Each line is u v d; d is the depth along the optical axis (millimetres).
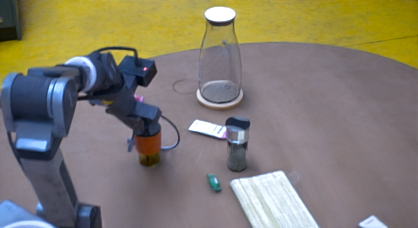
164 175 1429
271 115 1595
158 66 1781
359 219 1310
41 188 1010
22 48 3855
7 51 3832
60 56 3773
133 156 1482
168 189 1393
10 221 854
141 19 4106
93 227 1098
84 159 1476
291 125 1562
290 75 1734
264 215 1315
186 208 1347
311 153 1478
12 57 3776
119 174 1434
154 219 1323
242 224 1308
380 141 1507
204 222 1314
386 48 3779
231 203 1356
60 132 938
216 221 1316
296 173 1426
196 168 1446
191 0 4300
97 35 3957
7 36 3910
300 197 1366
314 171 1429
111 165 1459
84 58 1101
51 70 958
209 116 1597
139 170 1444
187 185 1402
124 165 1458
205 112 1610
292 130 1546
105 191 1392
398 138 1514
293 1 4265
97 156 1484
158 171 1440
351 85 1691
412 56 3705
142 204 1359
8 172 1445
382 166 1437
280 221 1301
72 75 998
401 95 1652
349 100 1639
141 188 1397
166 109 1623
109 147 1509
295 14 4123
